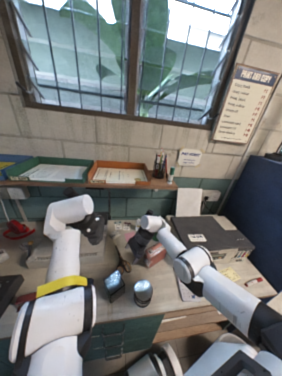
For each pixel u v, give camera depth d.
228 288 0.353
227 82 0.741
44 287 0.272
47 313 0.235
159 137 0.824
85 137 0.761
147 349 0.981
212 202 1.169
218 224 0.912
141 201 1.046
